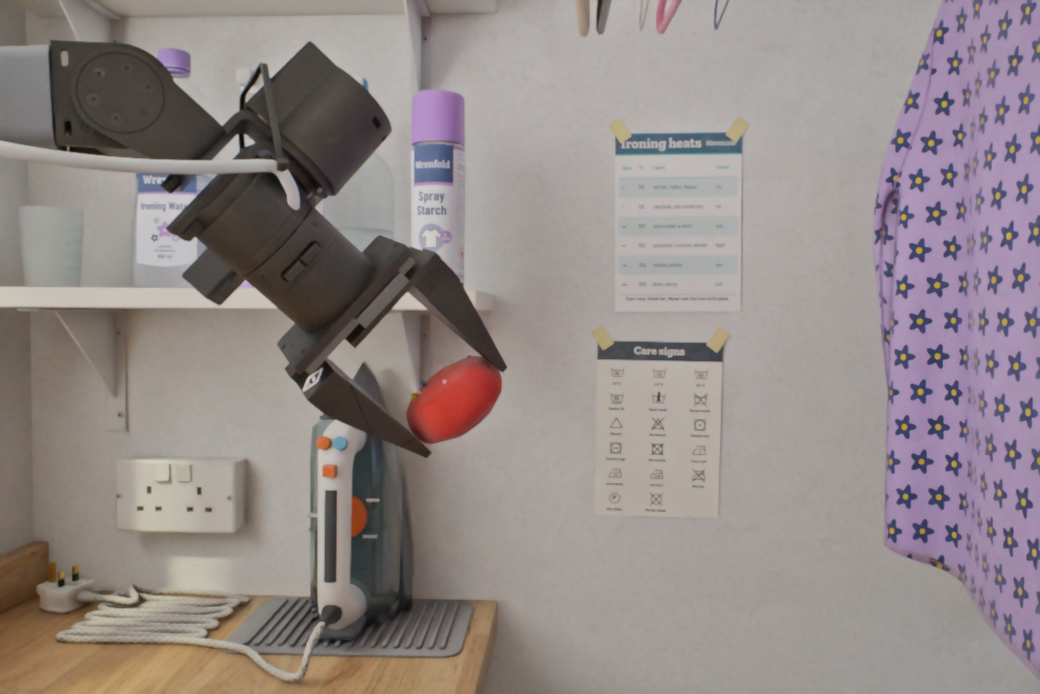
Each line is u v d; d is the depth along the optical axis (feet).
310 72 1.634
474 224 3.294
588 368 3.293
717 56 3.220
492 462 3.327
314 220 1.663
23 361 3.365
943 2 2.637
